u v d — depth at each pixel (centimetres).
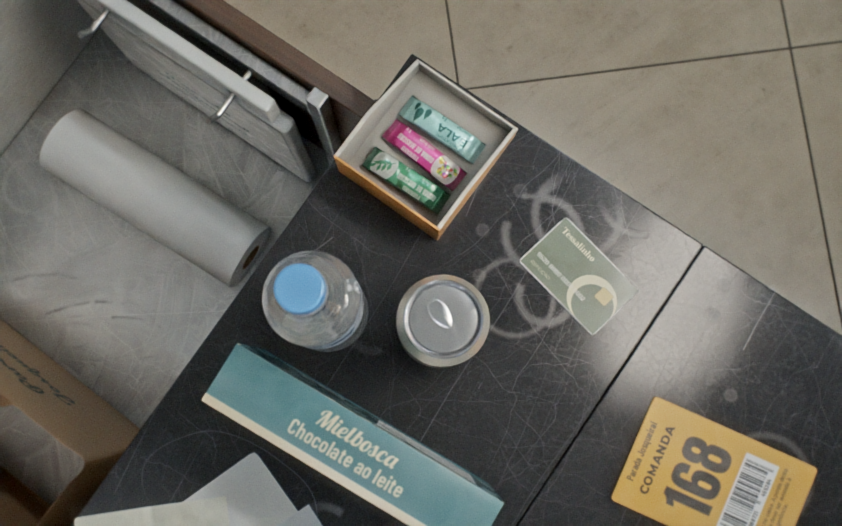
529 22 179.4
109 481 78.9
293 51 86.5
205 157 114.8
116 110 115.5
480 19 179.4
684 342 80.5
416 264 81.2
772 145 176.7
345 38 178.9
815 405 79.9
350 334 70.6
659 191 175.6
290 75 88.0
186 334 112.3
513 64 178.4
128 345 112.1
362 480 67.1
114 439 99.2
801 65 178.6
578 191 82.0
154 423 79.5
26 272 113.1
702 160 176.4
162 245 113.5
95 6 92.1
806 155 176.6
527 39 179.0
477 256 81.3
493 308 80.8
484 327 69.4
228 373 67.9
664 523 78.4
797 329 80.7
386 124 82.2
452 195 81.5
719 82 178.1
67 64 115.6
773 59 178.7
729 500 78.6
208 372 80.0
